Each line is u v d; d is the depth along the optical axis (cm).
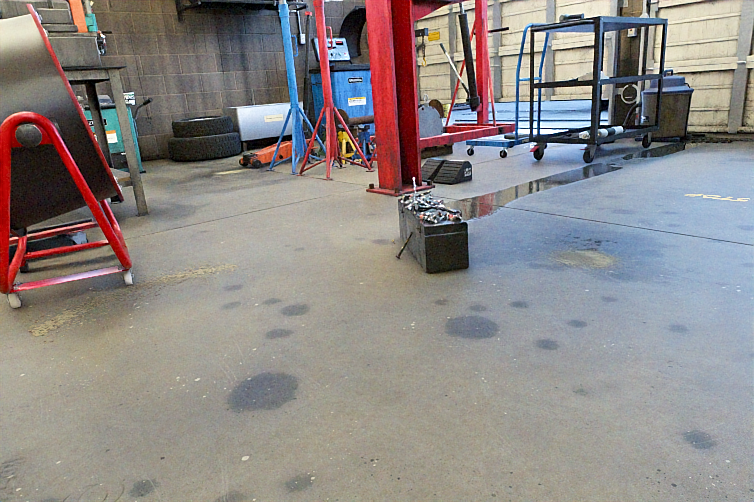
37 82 150.8
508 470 82.7
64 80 151.0
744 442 84.9
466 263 172.1
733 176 280.0
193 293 168.7
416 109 295.5
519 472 82.1
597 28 323.3
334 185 341.0
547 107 984.8
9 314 162.6
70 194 168.7
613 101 512.8
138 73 550.9
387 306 147.6
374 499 78.9
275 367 119.2
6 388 118.8
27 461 93.4
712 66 442.7
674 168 313.4
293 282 171.8
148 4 544.9
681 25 456.1
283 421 99.3
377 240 211.8
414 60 288.1
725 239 182.2
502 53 598.5
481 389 104.8
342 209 271.1
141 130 562.8
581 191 271.5
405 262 183.1
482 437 90.8
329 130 369.8
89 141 160.1
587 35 521.6
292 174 399.3
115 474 88.4
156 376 119.1
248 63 622.9
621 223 210.1
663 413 93.5
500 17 591.1
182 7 565.9
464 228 168.7
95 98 320.8
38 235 217.2
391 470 84.6
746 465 80.1
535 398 100.6
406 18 285.8
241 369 119.4
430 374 111.6
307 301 155.4
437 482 81.3
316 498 79.9
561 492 77.6
